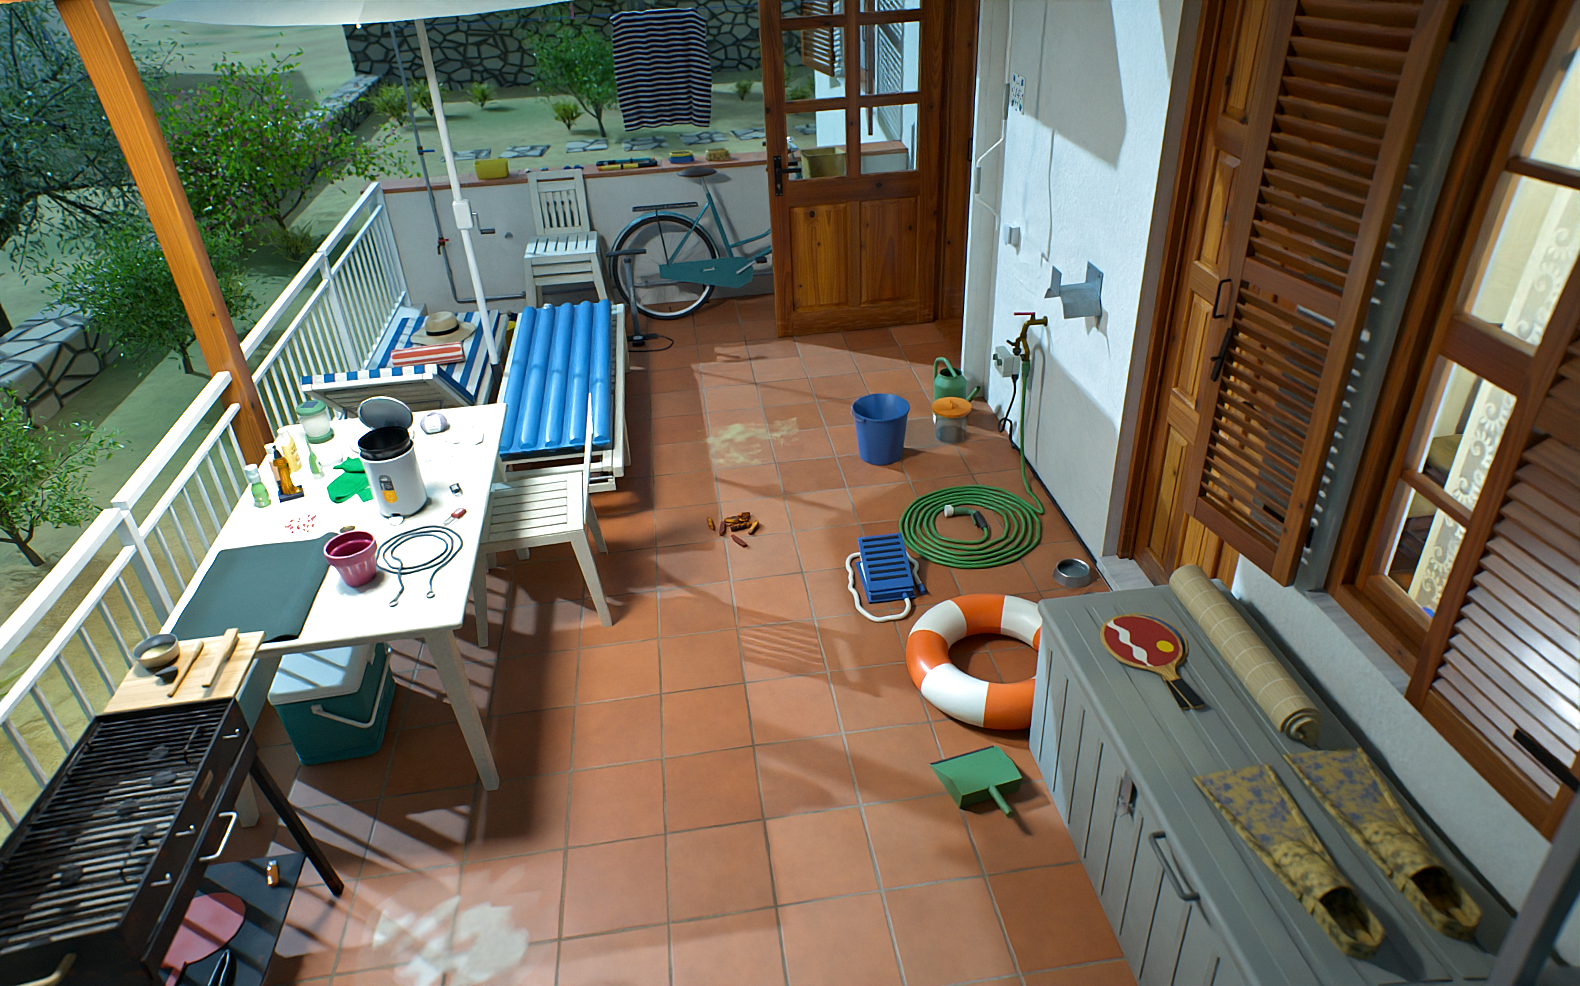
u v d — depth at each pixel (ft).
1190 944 7.382
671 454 16.465
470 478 11.507
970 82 18.397
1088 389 13.074
